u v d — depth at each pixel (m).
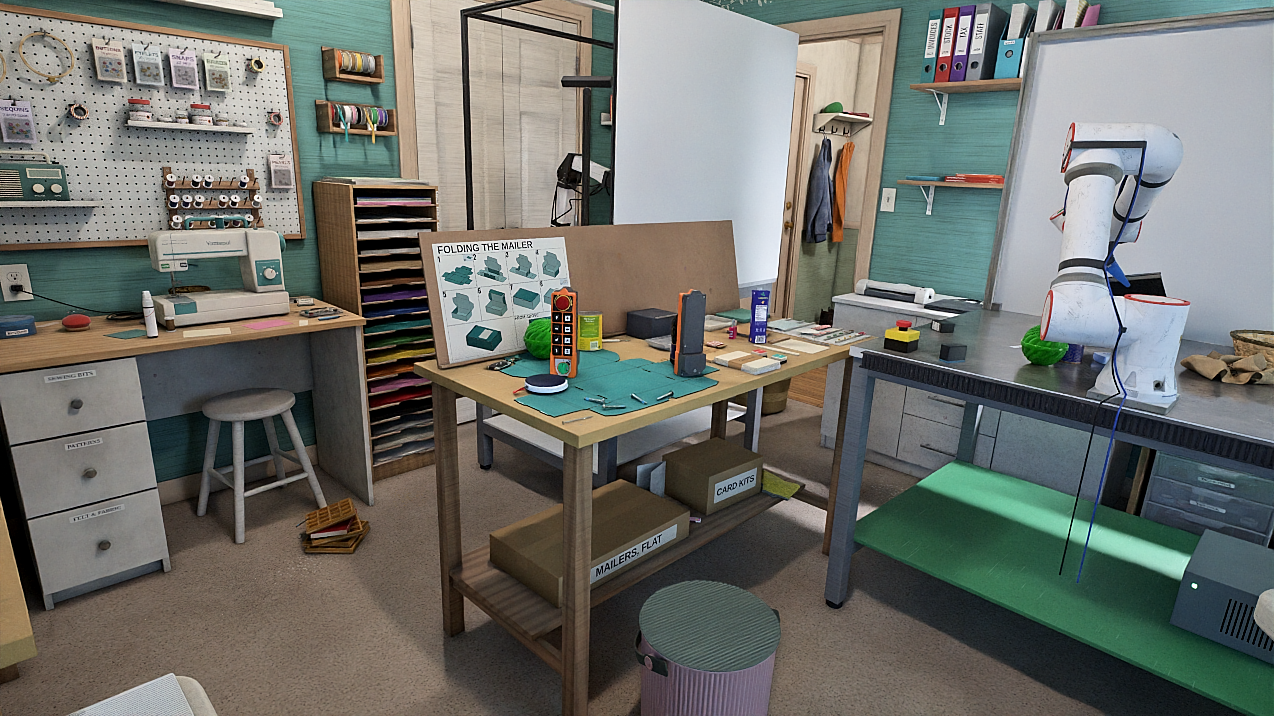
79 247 2.239
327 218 2.682
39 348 1.920
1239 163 2.009
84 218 2.238
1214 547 1.797
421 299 2.975
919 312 2.910
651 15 2.112
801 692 1.772
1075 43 2.253
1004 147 3.077
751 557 2.389
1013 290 2.511
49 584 1.951
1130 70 2.160
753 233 2.781
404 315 2.913
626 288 2.146
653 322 2.032
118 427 1.990
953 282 3.331
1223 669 1.566
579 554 1.442
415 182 2.691
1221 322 2.097
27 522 1.886
